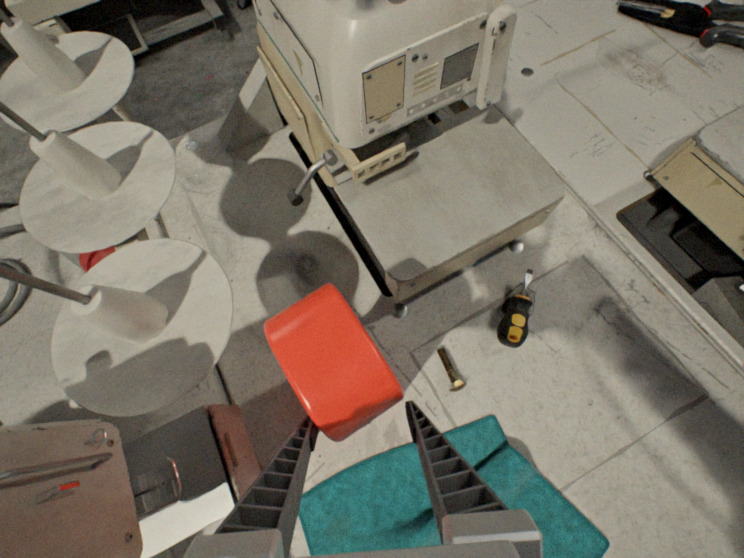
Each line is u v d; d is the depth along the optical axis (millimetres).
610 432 401
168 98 1710
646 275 465
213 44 1828
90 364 258
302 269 493
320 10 272
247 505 133
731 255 477
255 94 509
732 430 396
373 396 188
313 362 188
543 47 617
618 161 527
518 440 403
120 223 300
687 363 423
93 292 217
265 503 142
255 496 143
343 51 266
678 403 408
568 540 365
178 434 314
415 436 185
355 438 413
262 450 414
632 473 386
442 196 401
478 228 384
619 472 387
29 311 493
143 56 1822
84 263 452
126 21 1726
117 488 207
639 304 451
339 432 190
